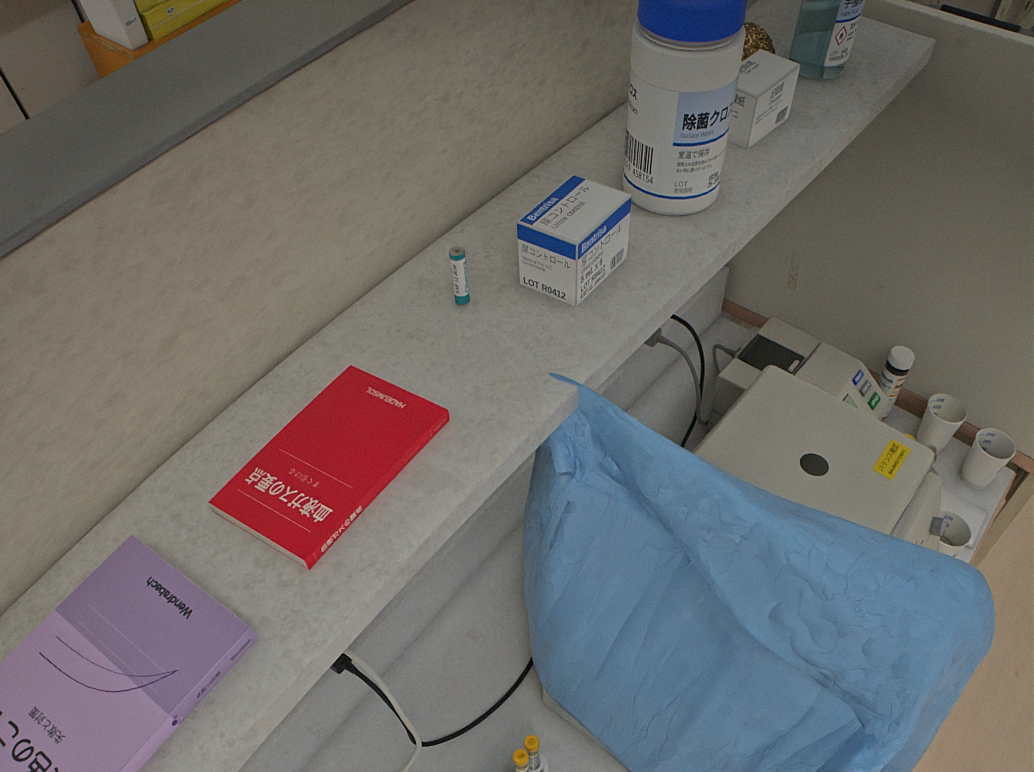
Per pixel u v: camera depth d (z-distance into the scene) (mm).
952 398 1158
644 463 590
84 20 2194
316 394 592
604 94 755
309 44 478
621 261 654
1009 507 1294
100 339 473
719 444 904
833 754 657
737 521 570
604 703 877
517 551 1127
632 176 670
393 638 1014
